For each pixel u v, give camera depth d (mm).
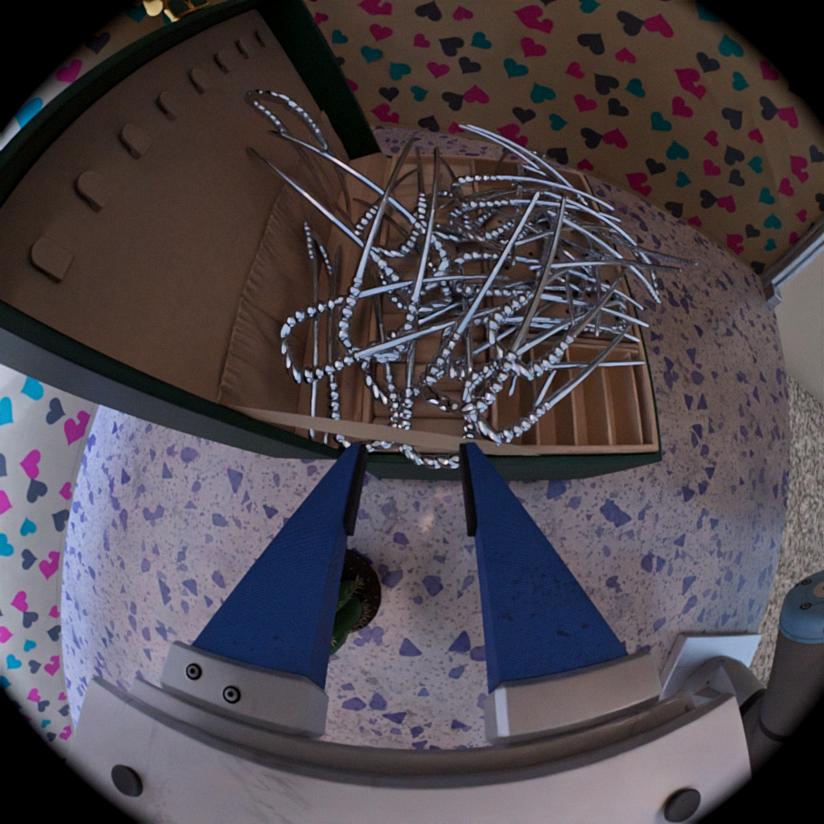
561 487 272
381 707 220
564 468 181
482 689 224
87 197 51
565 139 345
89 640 216
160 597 244
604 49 182
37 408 202
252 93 81
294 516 79
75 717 157
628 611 236
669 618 229
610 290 155
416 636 241
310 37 114
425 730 212
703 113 186
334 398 160
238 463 282
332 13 213
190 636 234
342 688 226
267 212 144
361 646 238
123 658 216
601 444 174
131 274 77
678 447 276
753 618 210
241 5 54
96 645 215
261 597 58
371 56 290
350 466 96
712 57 102
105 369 53
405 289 158
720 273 341
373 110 393
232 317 128
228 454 285
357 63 305
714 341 309
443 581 254
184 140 83
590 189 222
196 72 69
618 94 237
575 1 131
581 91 259
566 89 266
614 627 233
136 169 67
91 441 290
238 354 128
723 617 219
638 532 257
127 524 264
